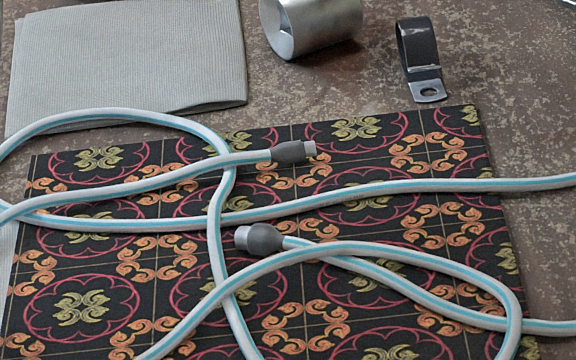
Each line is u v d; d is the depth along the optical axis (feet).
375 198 3.004
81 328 2.769
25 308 2.835
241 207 3.028
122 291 2.846
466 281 2.751
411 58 3.332
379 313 2.714
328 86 3.392
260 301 2.778
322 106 3.326
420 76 3.370
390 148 3.144
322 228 2.942
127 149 3.249
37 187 3.166
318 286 2.796
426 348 2.623
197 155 3.200
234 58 3.504
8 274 2.942
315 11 3.429
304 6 3.423
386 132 3.195
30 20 3.772
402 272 2.803
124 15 3.734
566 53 3.401
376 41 3.535
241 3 3.762
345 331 2.684
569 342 2.610
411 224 2.921
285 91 3.395
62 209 3.090
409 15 3.620
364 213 2.967
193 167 3.091
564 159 3.062
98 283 2.874
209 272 2.866
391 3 3.679
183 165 3.175
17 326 2.793
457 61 3.422
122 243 2.971
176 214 3.032
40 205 3.043
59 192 3.142
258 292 2.801
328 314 2.727
